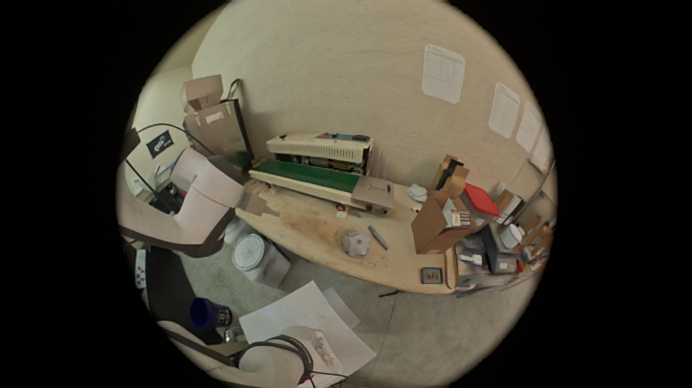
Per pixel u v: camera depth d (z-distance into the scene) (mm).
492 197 451
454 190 408
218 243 141
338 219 542
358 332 647
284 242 451
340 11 192
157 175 651
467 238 402
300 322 246
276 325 226
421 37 192
